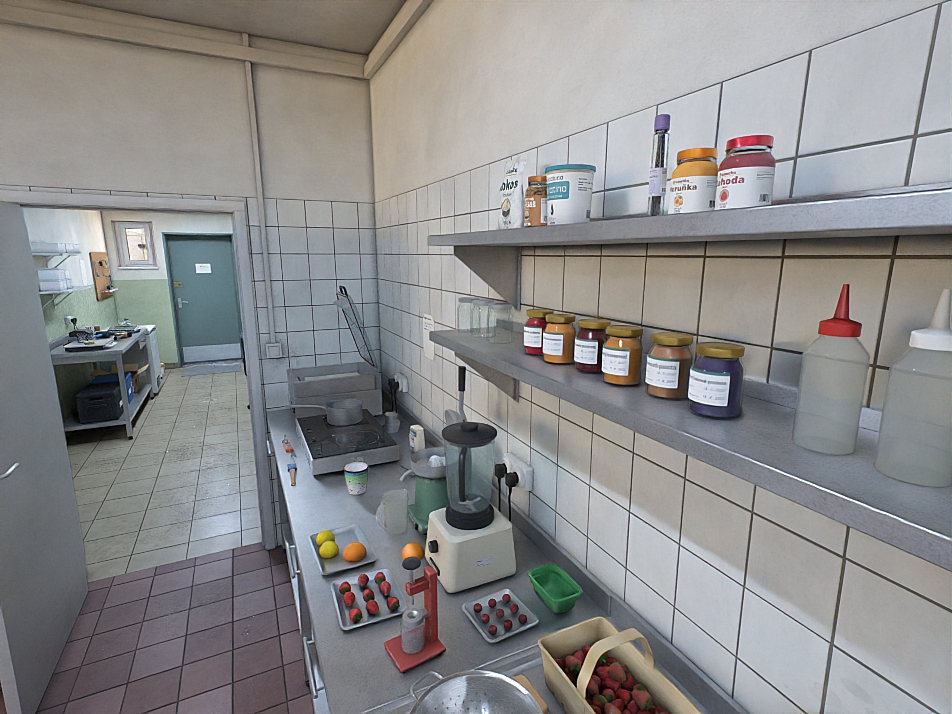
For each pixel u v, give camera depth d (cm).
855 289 72.8
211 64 257.6
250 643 239.3
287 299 292.6
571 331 112.3
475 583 138.3
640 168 107.6
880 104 68.4
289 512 180.1
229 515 354.4
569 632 111.1
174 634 245.6
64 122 237.9
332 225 295.8
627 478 119.9
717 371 74.8
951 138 62.3
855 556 76.1
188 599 269.7
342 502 186.8
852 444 66.7
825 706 82.5
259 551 311.8
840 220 50.8
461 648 118.3
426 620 118.8
